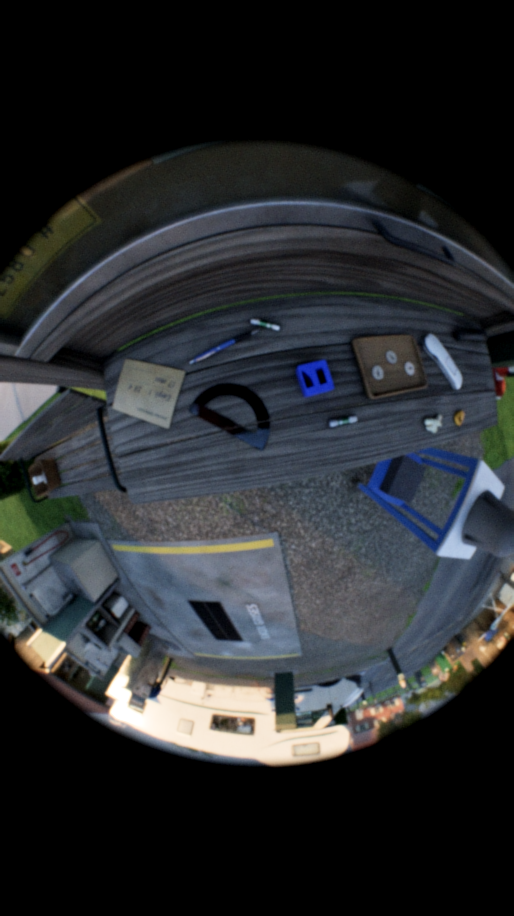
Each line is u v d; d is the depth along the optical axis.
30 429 0.460
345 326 0.296
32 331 0.094
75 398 0.454
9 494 0.701
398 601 1.505
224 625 1.614
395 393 0.297
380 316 0.284
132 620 1.531
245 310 0.299
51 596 0.817
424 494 1.259
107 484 0.855
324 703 1.555
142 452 0.354
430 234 0.058
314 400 0.324
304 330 0.302
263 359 0.316
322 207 0.071
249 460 0.347
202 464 0.352
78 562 1.100
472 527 0.358
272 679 2.048
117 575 1.533
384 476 1.027
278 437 0.338
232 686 2.283
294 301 0.292
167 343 0.315
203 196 0.064
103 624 1.210
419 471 0.911
